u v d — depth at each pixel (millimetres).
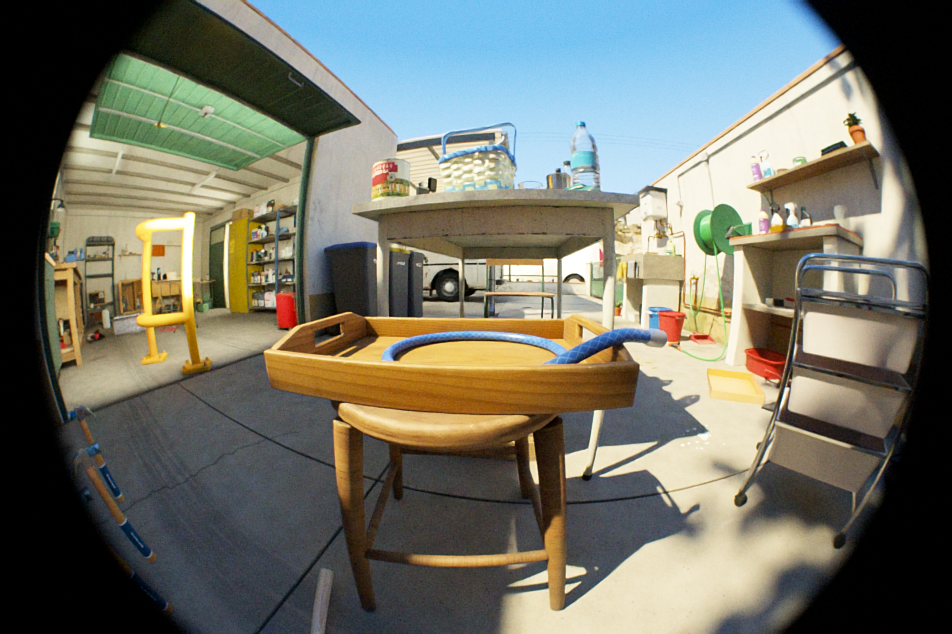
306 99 1338
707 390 1025
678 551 293
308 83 1141
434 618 228
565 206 559
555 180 796
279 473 537
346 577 284
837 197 462
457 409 221
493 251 1466
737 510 321
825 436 183
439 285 5669
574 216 558
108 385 442
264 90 1065
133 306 2512
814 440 212
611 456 699
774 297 1164
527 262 1965
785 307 961
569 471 658
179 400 701
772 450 321
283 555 281
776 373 911
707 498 409
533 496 409
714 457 554
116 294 2016
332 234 2469
